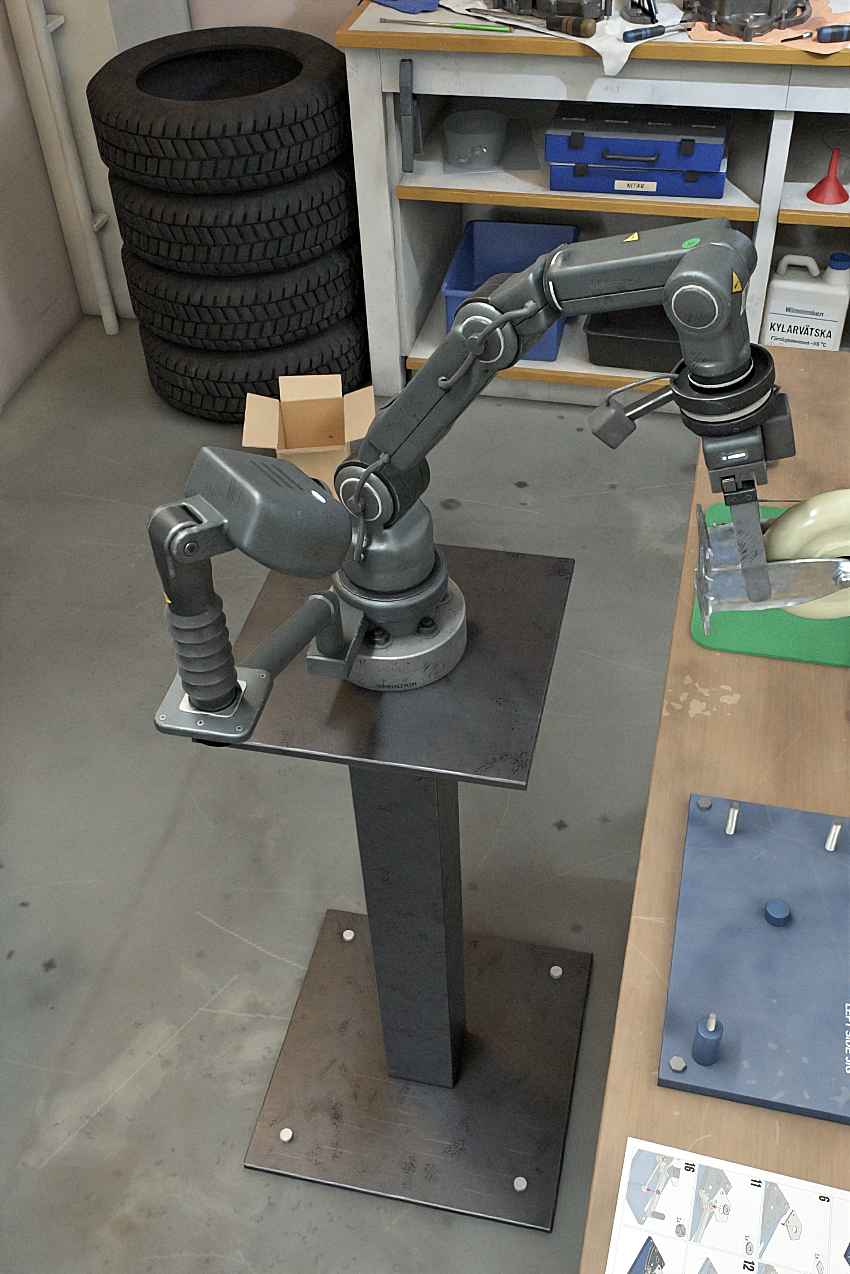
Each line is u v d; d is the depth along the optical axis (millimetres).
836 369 1558
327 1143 1772
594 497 2866
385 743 1179
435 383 990
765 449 867
